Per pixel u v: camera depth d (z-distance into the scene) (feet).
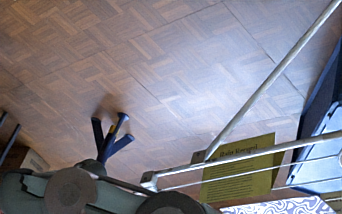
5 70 8.691
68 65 8.048
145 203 0.553
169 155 9.334
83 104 8.820
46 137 10.187
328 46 6.175
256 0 5.948
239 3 6.060
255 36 6.407
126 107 8.507
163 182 10.239
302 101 7.113
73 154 10.425
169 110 8.221
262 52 6.593
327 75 6.419
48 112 9.385
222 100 7.620
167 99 8.000
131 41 7.167
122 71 7.768
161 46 7.069
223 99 7.594
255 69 6.884
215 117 8.006
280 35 6.269
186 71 7.336
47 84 8.654
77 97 8.701
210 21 6.431
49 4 7.041
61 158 10.736
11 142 9.888
